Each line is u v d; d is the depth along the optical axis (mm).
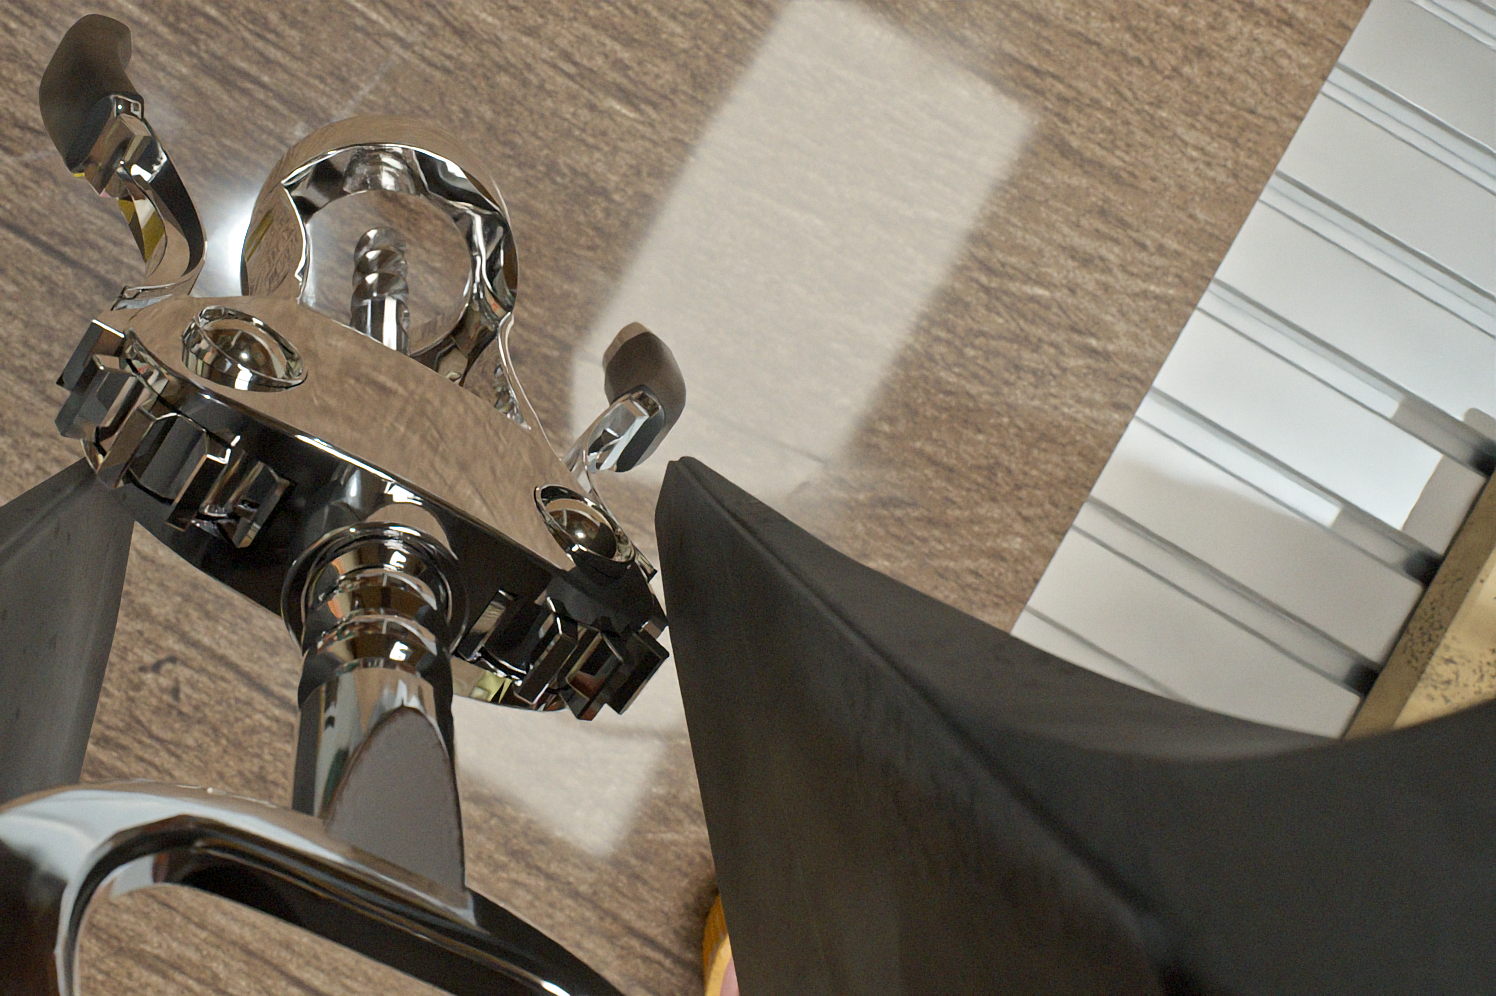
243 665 383
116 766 382
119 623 383
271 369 128
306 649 114
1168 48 390
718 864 126
